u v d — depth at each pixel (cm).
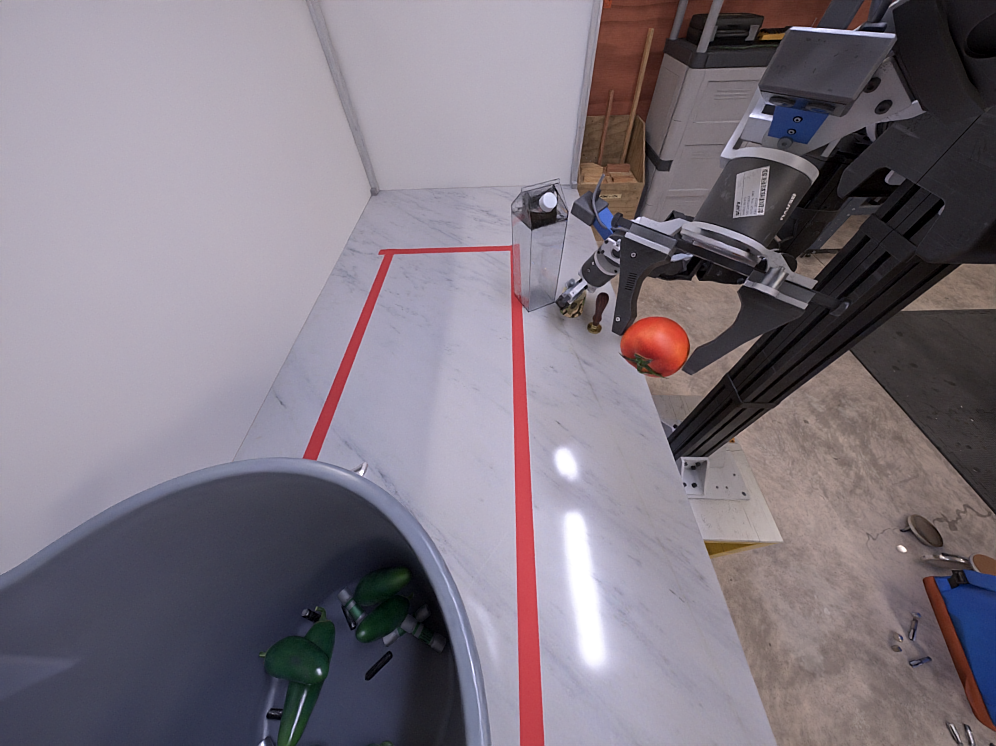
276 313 60.6
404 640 36.0
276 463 21.6
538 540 42.4
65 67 32.2
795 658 89.7
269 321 58.8
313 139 74.4
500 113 92.6
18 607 18.4
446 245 86.9
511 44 81.3
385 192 107.7
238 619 30.4
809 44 14.6
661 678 34.1
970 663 85.3
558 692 33.6
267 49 60.5
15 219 28.5
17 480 28.2
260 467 21.5
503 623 37.2
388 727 31.9
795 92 15.4
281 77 64.2
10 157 28.4
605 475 47.6
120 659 23.0
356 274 79.6
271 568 30.8
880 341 160.2
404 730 31.8
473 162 102.7
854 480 119.5
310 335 66.7
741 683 33.8
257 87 57.7
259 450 51.1
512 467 48.6
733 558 104.8
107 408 34.7
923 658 88.7
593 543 42.1
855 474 120.8
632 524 43.4
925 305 176.9
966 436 128.3
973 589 88.6
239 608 30.1
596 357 61.6
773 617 95.3
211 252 47.6
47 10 31.0
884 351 156.2
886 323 167.8
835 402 140.2
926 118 26.6
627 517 44.0
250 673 32.1
